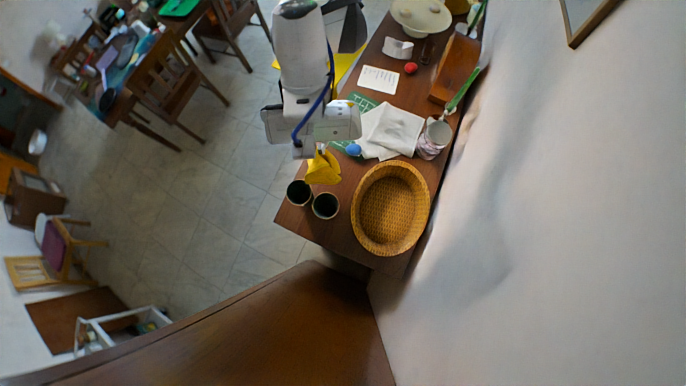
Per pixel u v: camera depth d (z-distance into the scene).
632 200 0.134
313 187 0.844
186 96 1.451
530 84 0.429
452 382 0.260
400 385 0.388
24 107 1.970
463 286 0.397
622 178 0.153
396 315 0.668
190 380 0.185
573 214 0.213
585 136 0.229
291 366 0.327
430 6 0.947
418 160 0.874
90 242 1.319
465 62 0.761
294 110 0.388
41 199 1.221
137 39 1.183
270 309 0.526
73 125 1.864
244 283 1.521
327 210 0.819
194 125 1.841
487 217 0.432
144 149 1.781
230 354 0.282
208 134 1.819
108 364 0.123
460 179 0.688
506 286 0.280
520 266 0.272
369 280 1.465
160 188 1.689
